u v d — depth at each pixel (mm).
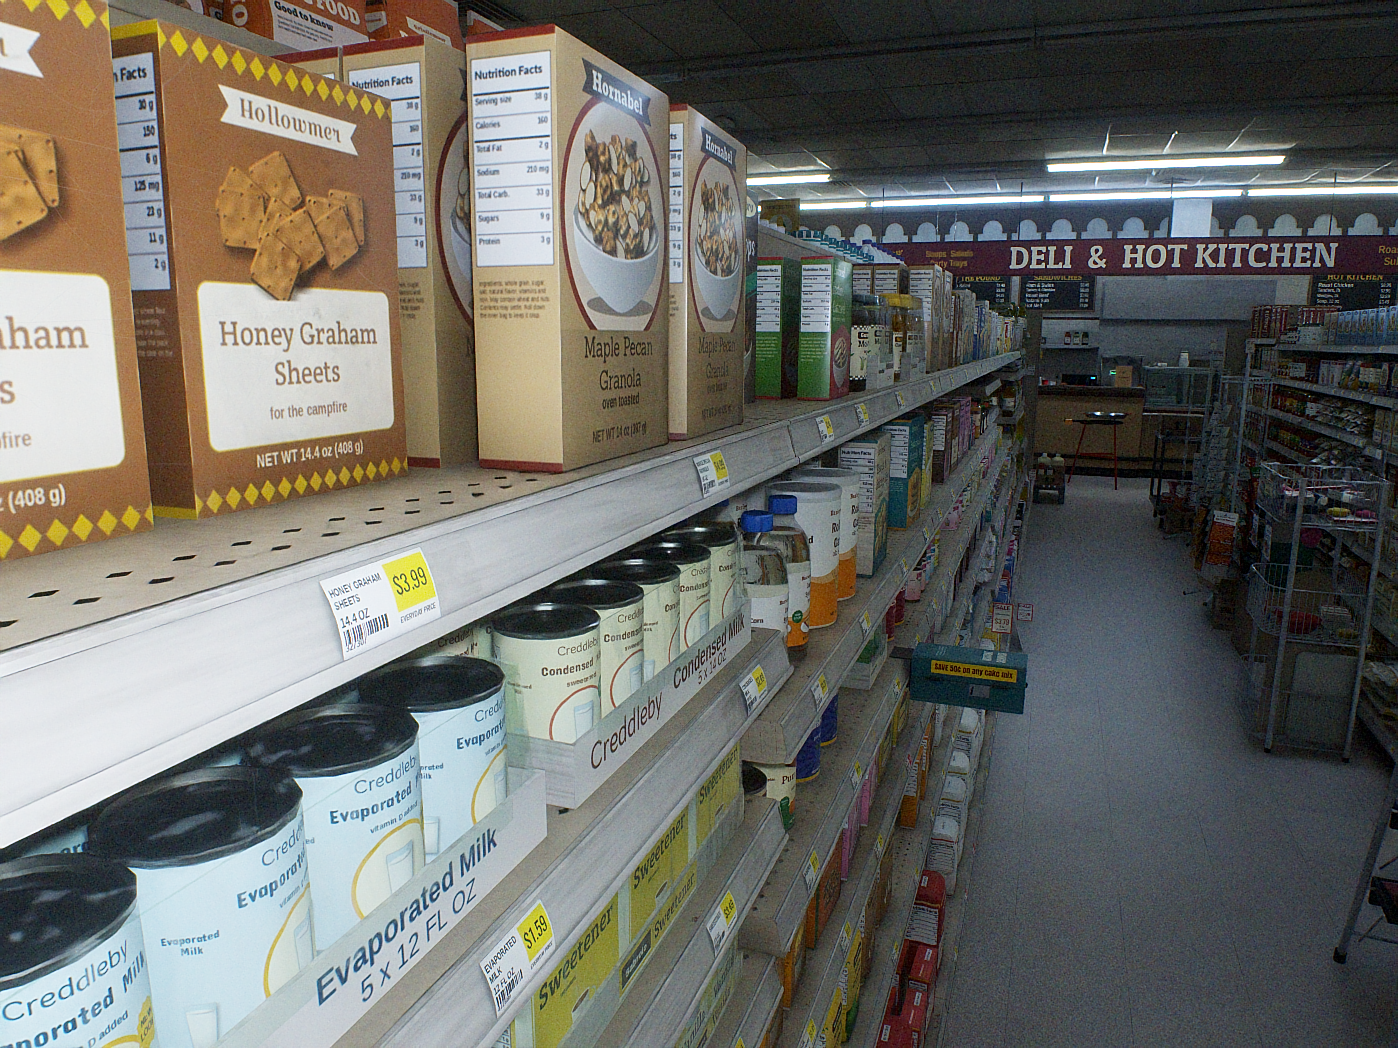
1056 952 2652
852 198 13647
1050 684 4747
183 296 374
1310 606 4197
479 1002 430
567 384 524
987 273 12348
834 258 1114
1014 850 3195
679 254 668
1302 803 3503
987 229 14724
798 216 10427
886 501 1601
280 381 426
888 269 2034
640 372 616
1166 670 4947
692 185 670
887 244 12731
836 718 1411
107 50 334
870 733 1474
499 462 538
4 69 301
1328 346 5548
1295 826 3335
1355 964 2575
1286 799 3536
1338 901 2875
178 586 285
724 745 738
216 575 299
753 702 807
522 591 426
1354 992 2461
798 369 1141
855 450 1477
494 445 538
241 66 390
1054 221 14348
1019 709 1712
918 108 8256
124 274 348
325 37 1133
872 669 1644
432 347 532
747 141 9219
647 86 595
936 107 8208
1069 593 6455
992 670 1717
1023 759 3895
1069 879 3018
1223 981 2518
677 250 668
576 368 533
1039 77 7174
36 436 322
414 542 365
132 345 354
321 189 440
